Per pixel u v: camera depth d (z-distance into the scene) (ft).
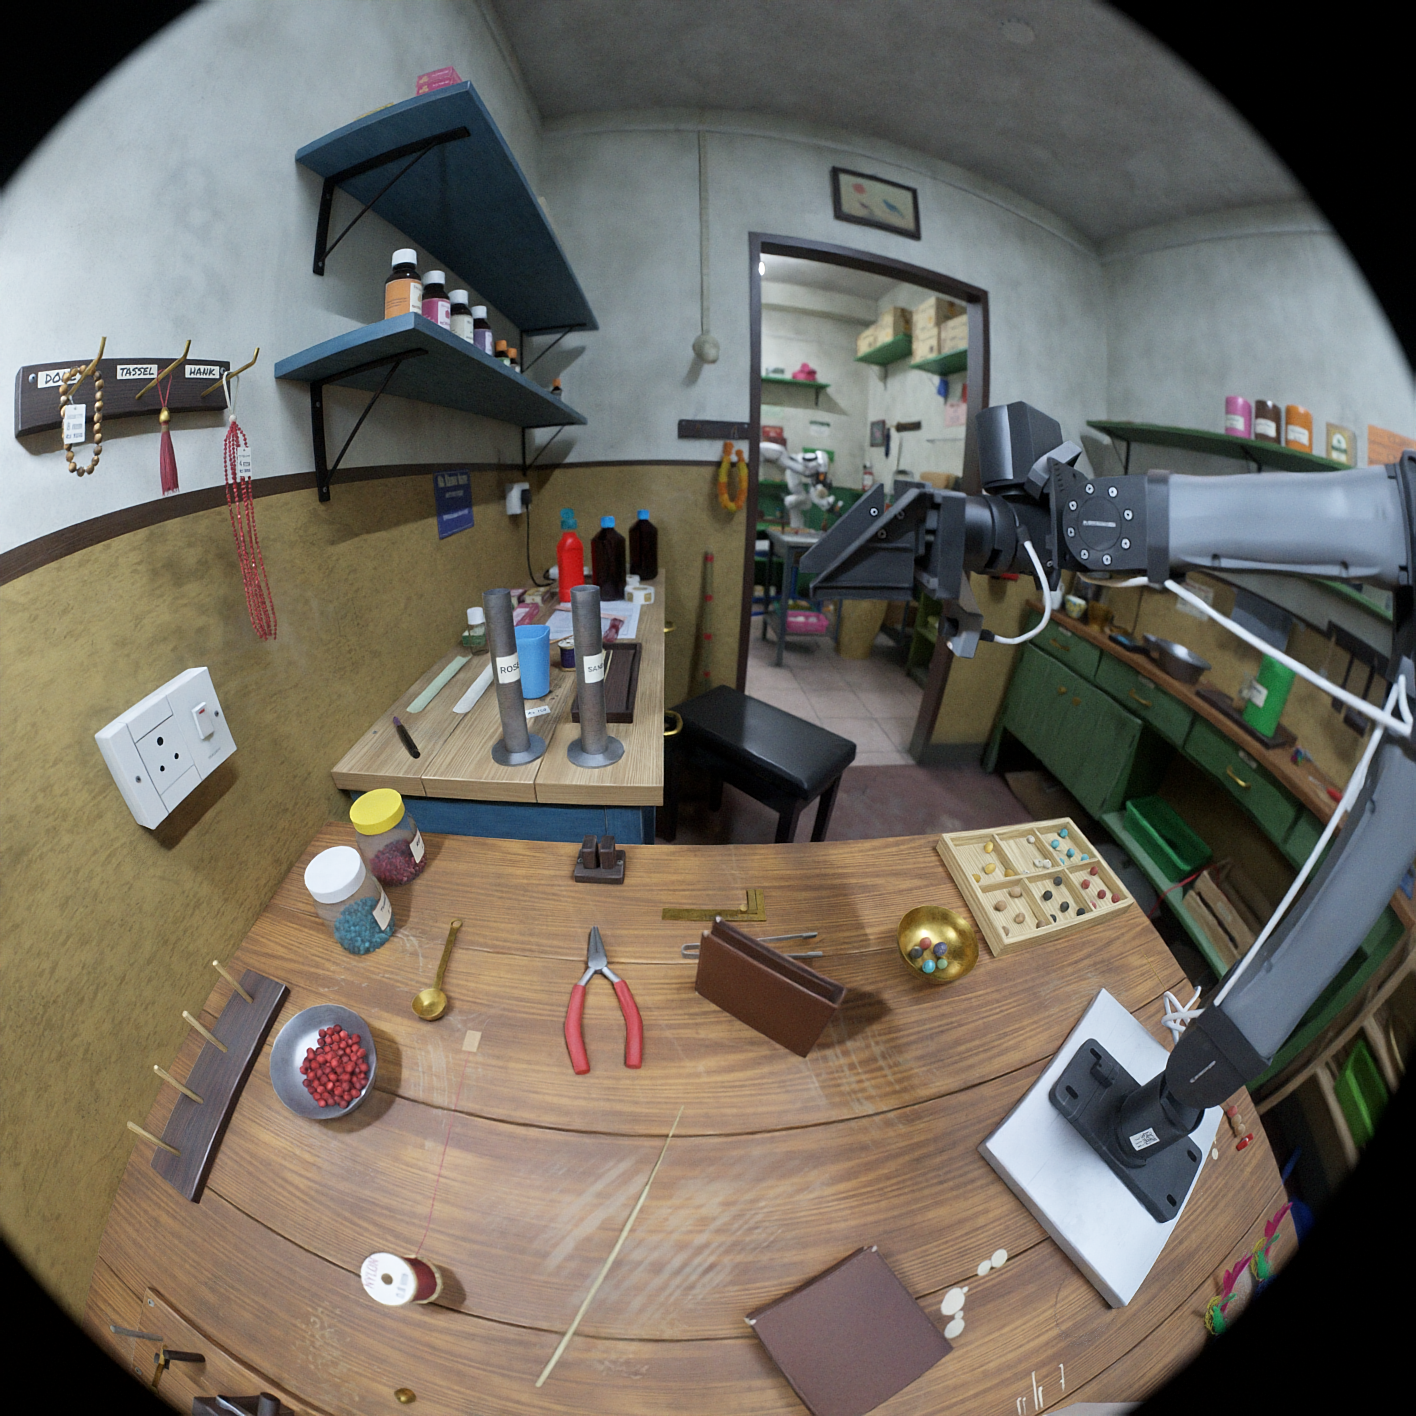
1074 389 3.689
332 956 1.119
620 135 2.676
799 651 10.675
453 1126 0.755
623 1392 0.234
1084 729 4.069
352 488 1.731
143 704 0.743
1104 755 3.713
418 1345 0.255
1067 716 4.382
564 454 4.714
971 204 2.653
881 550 0.884
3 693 0.305
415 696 2.336
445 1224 0.537
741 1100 0.852
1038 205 2.324
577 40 1.239
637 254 3.562
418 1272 0.383
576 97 2.161
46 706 0.441
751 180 2.985
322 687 1.672
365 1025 0.862
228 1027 0.772
